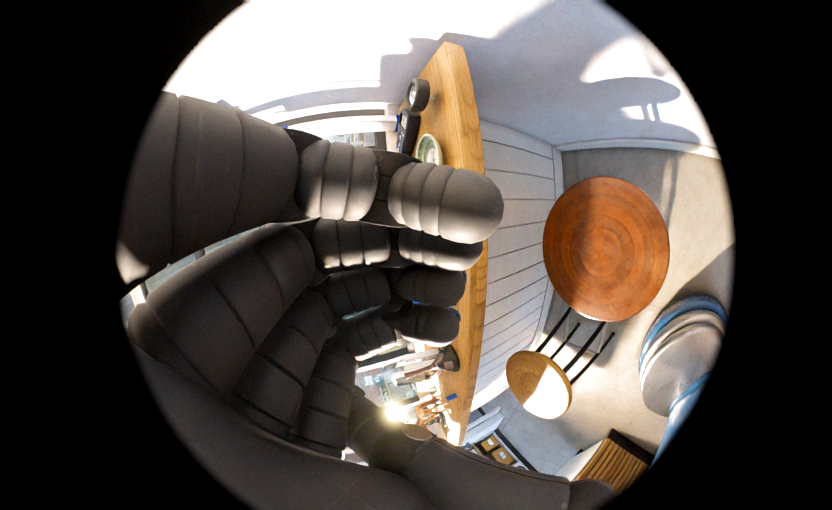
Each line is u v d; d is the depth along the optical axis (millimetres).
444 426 538
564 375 354
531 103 366
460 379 375
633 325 483
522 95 332
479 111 471
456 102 192
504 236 700
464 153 216
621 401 406
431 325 75
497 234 680
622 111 199
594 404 606
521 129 592
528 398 480
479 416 2100
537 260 856
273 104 224
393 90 331
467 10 87
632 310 185
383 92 333
